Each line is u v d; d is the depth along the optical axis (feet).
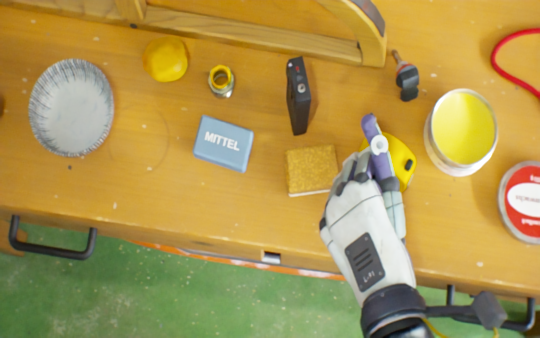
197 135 2.938
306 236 2.927
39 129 2.923
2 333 5.414
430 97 3.050
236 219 2.940
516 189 2.928
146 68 2.966
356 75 3.068
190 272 5.513
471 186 2.973
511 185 2.931
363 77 3.066
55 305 5.458
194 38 3.082
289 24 3.114
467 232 2.934
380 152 2.290
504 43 3.082
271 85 3.057
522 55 3.090
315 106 3.039
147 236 3.200
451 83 3.063
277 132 3.015
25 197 2.954
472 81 3.065
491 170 2.987
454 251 2.918
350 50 3.010
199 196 2.958
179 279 5.502
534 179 2.937
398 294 2.153
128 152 2.995
